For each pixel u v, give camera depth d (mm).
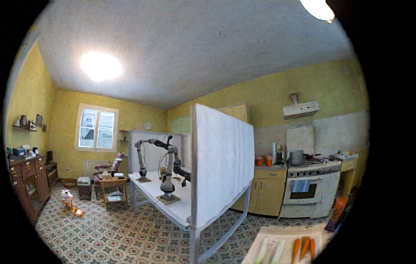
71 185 1436
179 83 2310
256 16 655
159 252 642
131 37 1017
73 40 657
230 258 499
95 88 2095
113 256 387
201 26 947
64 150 1649
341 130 518
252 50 1210
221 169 630
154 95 2877
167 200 748
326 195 377
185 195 893
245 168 979
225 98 2449
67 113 1808
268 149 1644
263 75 1768
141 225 1096
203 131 556
